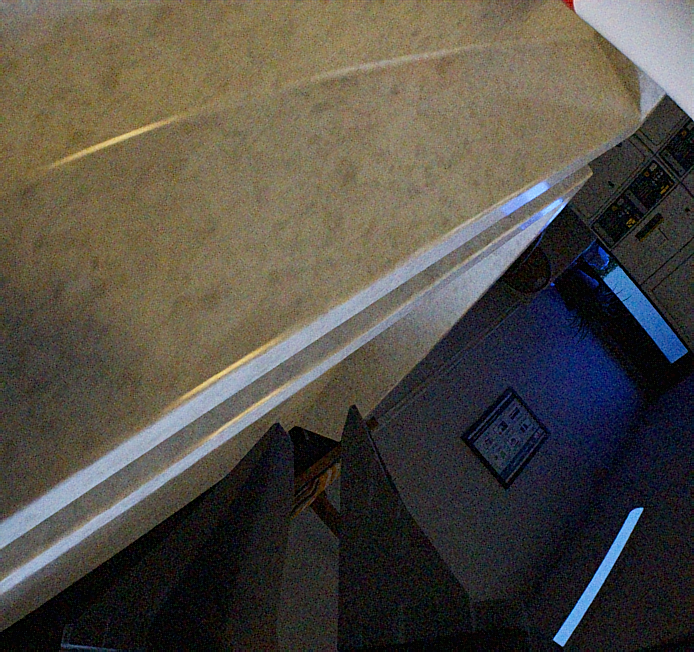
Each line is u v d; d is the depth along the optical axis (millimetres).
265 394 269
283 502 146
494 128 292
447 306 681
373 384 874
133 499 235
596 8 238
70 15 114
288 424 1004
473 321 4227
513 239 566
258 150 202
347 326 303
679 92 234
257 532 131
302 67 208
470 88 283
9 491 140
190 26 149
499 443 3696
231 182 194
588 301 4225
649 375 4595
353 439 133
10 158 138
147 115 170
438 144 262
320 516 2509
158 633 91
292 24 181
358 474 118
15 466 142
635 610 2115
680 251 2842
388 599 80
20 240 149
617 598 2350
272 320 200
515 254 581
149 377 171
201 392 183
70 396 155
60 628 1402
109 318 165
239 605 117
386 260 234
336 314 226
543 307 4651
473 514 3346
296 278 207
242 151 198
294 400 840
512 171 297
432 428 3578
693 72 215
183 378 178
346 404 951
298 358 284
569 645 2262
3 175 141
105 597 101
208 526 117
